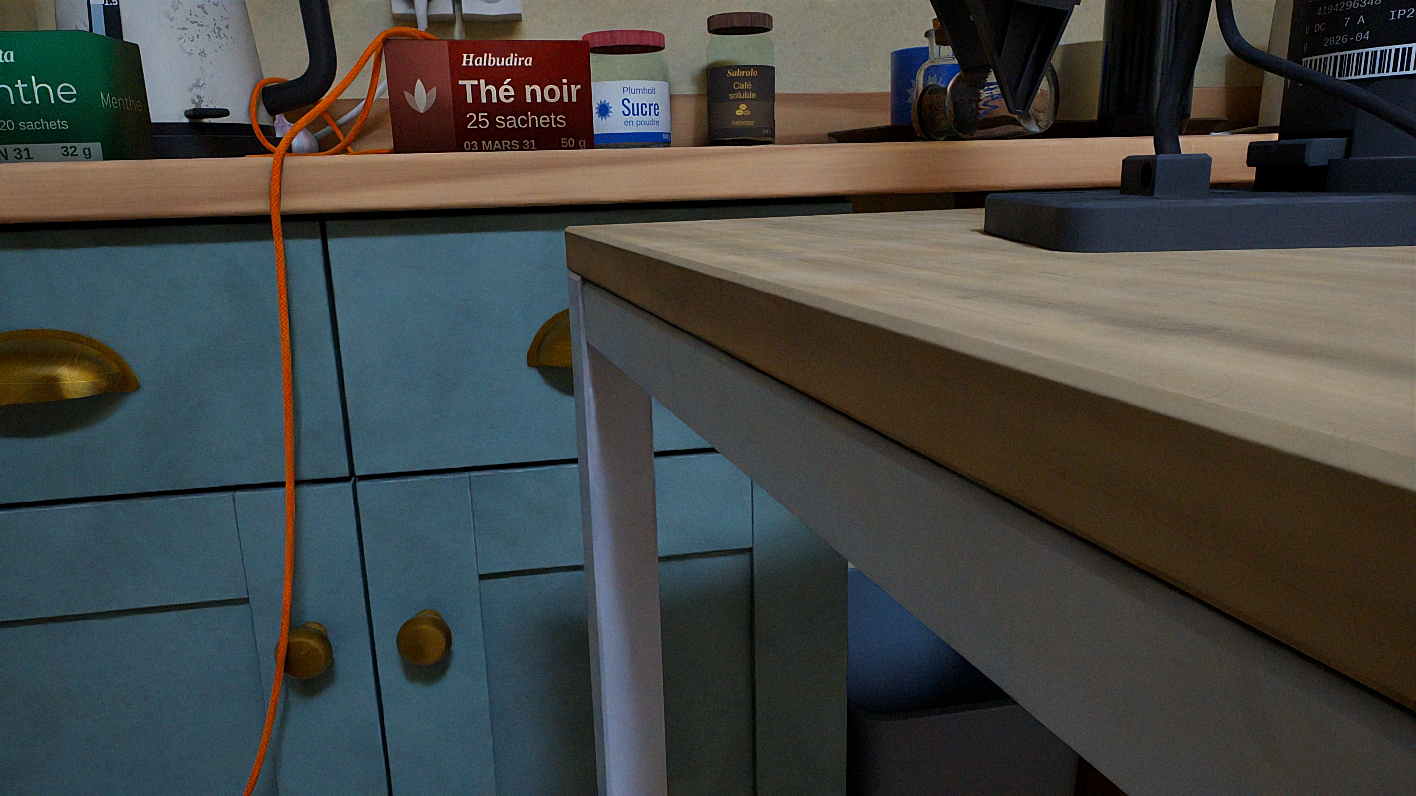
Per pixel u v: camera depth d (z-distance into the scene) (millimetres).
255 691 622
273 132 813
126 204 518
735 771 703
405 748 642
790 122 1095
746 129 984
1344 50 203
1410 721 61
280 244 529
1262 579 68
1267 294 128
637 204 1088
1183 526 75
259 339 565
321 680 620
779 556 661
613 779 367
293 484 556
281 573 600
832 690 694
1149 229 189
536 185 555
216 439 574
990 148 601
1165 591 80
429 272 574
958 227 276
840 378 132
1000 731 814
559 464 623
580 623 654
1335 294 126
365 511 600
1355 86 184
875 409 123
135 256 543
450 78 631
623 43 923
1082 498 86
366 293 570
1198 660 76
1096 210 189
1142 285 140
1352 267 155
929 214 351
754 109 981
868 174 590
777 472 162
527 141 652
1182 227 188
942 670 1109
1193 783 78
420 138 635
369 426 589
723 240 251
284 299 535
